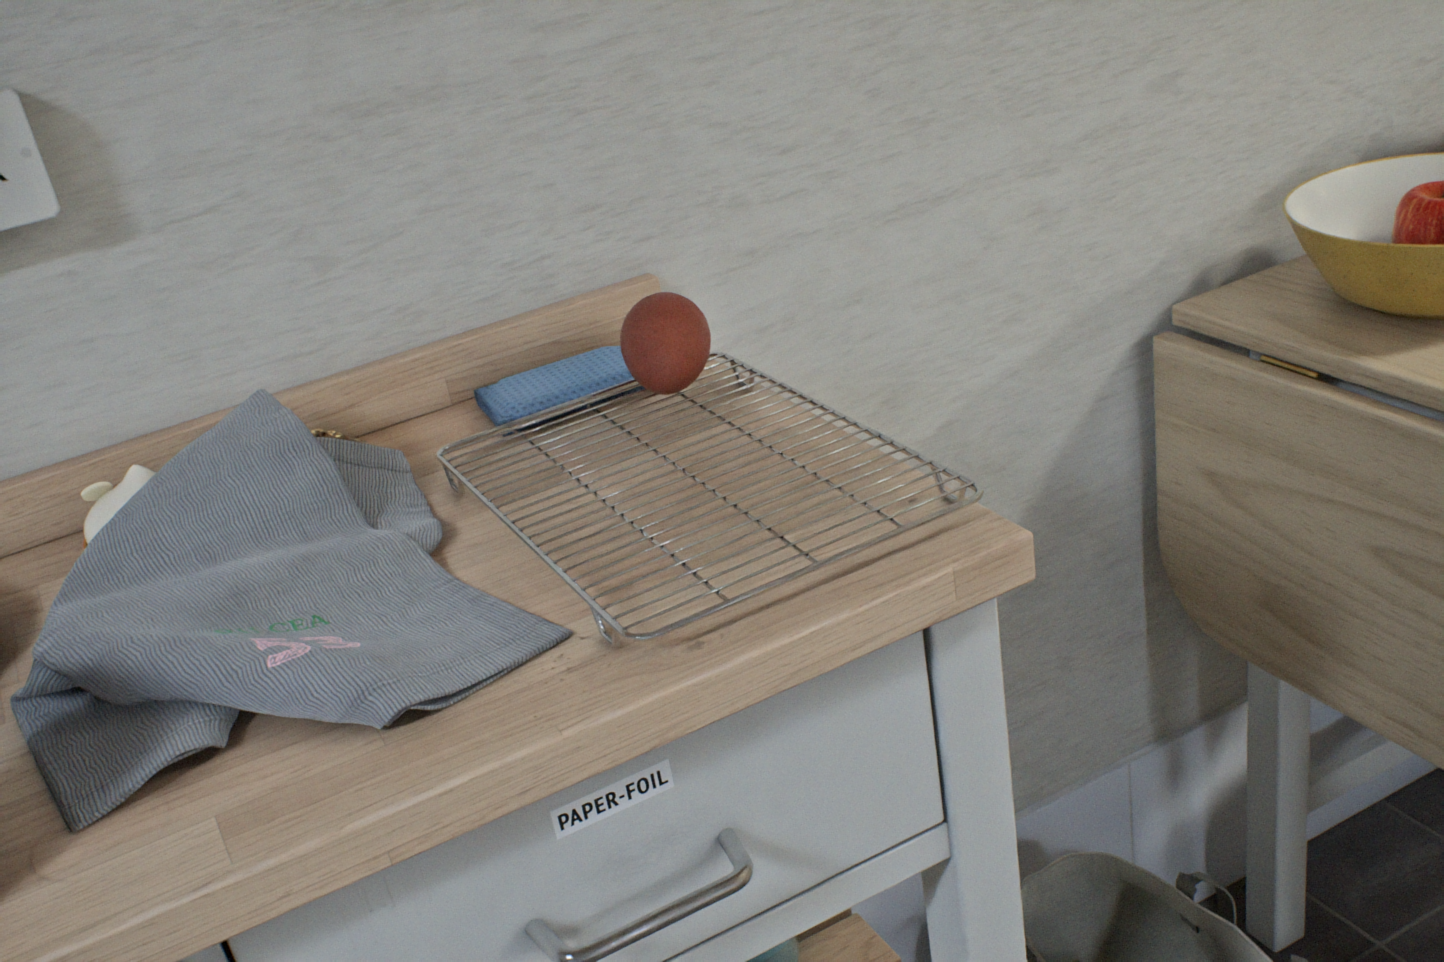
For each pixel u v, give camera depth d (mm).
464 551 854
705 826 761
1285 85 1342
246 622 767
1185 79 1287
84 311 944
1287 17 1316
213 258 969
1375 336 1211
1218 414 1303
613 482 856
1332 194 1330
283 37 941
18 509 949
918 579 742
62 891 633
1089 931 1472
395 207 1012
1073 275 1306
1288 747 1499
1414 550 1157
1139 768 1571
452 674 716
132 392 975
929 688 809
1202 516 1370
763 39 1093
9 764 731
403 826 652
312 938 677
